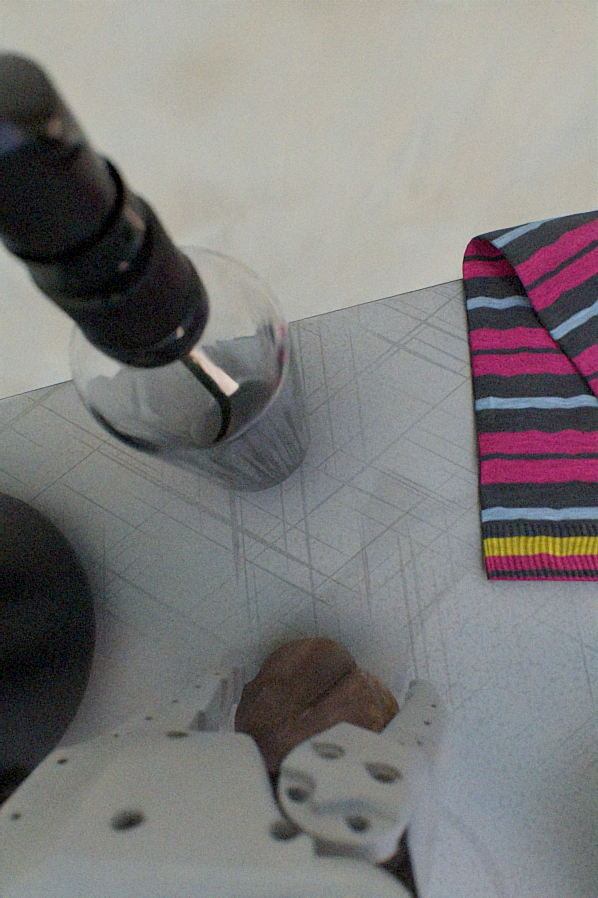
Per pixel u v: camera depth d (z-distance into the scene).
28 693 0.125
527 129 0.242
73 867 0.053
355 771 0.070
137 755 0.072
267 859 0.054
